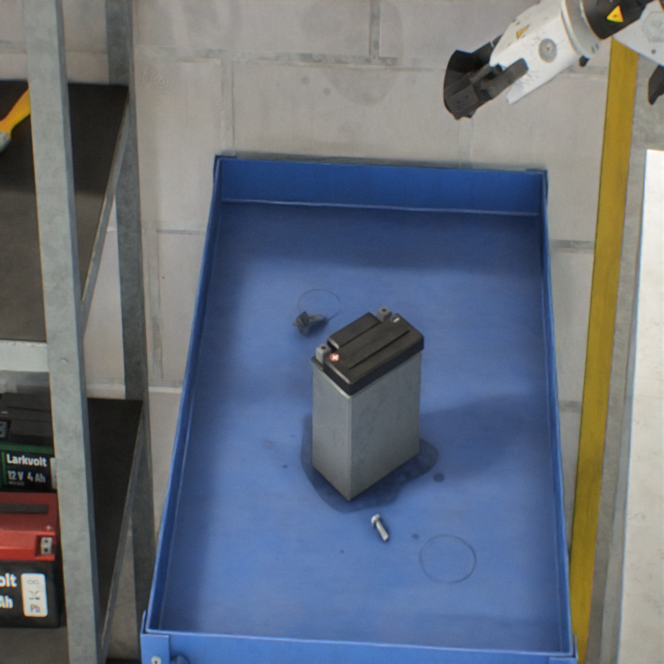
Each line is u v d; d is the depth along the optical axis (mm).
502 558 2097
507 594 2058
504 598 2054
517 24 2108
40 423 2590
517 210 2548
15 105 2485
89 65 2545
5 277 2247
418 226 2529
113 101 2514
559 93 2522
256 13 2497
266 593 2057
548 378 2308
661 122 4333
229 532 2123
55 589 2425
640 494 2128
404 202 2553
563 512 2069
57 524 2424
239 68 2535
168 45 2525
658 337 2324
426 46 2504
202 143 2588
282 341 2359
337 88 2539
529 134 2552
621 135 2540
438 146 2568
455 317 2394
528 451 2220
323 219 2539
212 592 2058
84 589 2314
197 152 2594
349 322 2386
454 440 2232
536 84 2073
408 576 2077
